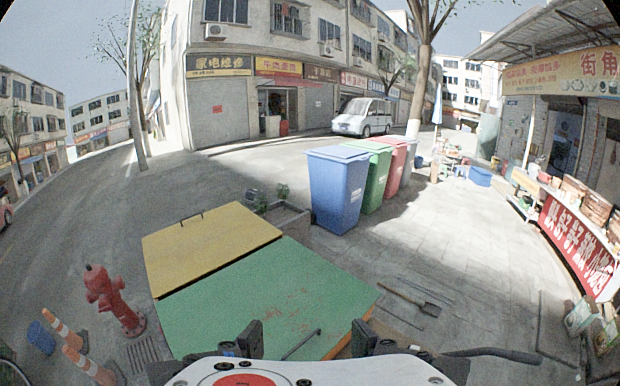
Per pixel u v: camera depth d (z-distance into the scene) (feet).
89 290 2.372
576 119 6.735
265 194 9.154
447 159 18.727
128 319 3.007
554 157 15.298
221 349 0.267
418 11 7.062
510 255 5.204
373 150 6.961
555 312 2.259
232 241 2.625
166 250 2.361
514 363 1.934
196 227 2.907
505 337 2.660
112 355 2.307
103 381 1.465
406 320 3.935
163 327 1.351
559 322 1.903
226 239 2.661
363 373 0.173
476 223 7.431
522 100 10.443
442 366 0.199
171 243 2.509
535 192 6.074
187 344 1.260
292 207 6.330
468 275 4.859
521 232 6.355
